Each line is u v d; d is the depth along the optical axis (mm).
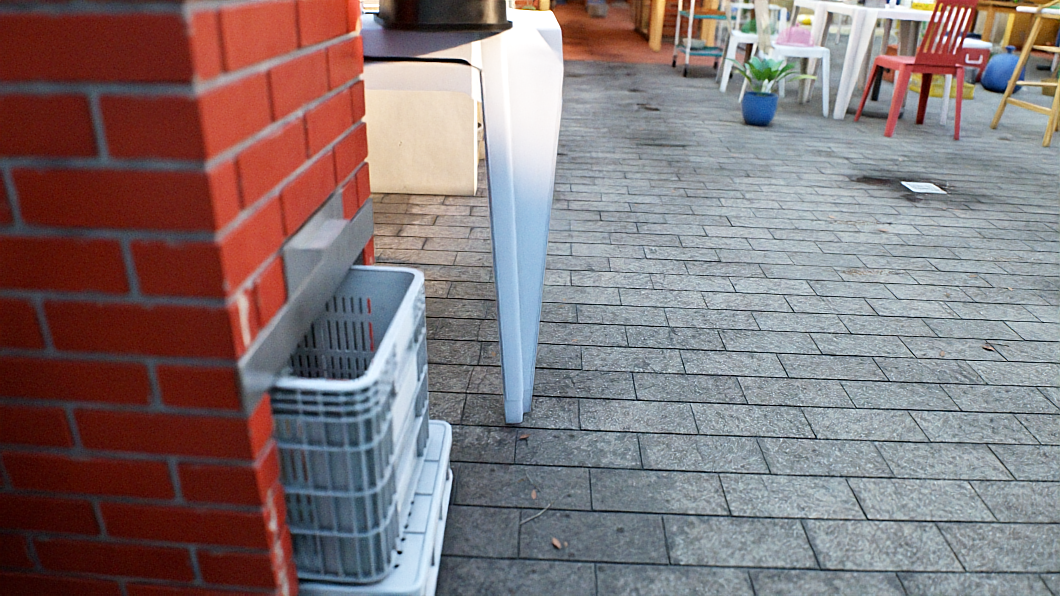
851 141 4135
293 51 839
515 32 1287
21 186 644
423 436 1205
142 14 579
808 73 5449
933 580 1129
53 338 710
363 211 1175
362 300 1162
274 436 869
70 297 695
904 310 2062
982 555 1179
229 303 698
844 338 1892
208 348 707
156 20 581
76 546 827
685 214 2811
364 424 866
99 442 761
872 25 4505
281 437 869
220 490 781
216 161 656
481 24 1160
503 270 1378
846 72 4692
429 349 1778
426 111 2804
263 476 787
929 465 1404
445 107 2795
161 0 575
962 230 2749
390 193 2945
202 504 797
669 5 9012
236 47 673
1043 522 1253
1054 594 1099
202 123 615
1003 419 1556
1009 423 1542
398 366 1024
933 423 1538
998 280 2294
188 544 823
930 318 2019
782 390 1649
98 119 621
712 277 2243
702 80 6246
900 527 1242
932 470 1389
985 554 1181
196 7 601
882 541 1209
